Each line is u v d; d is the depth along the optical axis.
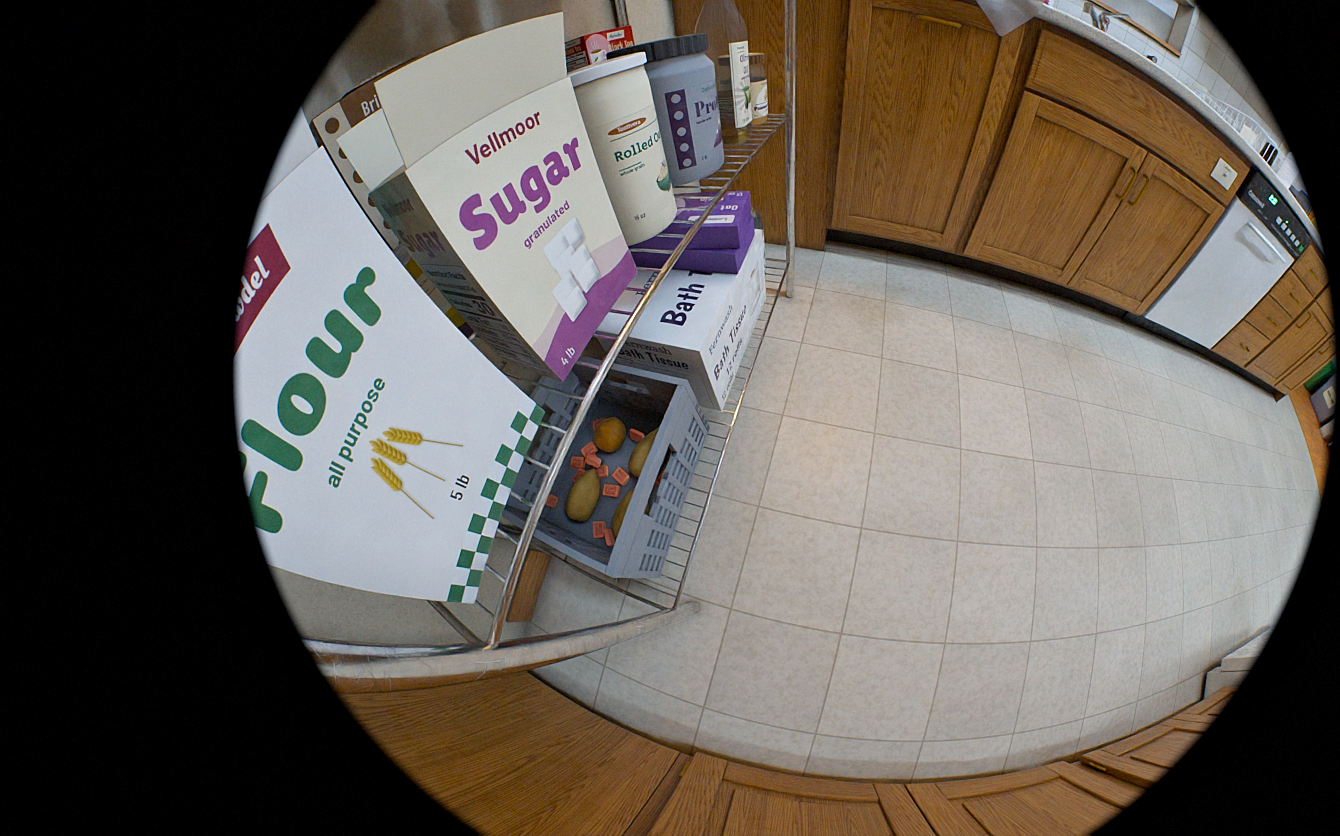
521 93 0.114
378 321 0.080
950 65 0.547
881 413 0.812
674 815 0.169
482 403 0.152
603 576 0.594
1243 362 0.713
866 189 0.913
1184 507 0.571
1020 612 0.525
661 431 0.449
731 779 0.276
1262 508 0.448
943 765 0.349
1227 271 0.529
